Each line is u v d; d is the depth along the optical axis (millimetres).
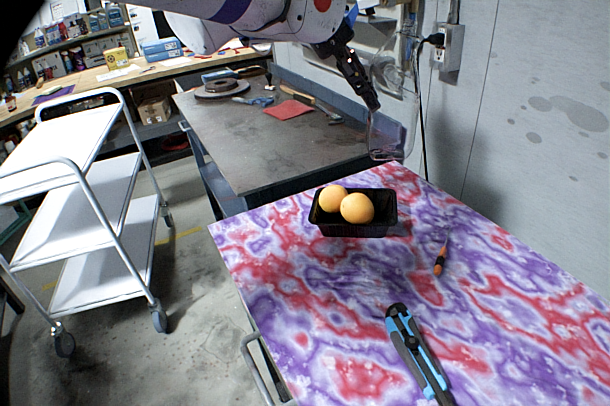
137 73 2434
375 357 517
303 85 1576
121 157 1868
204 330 1612
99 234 1325
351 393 475
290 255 695
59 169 1145
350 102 1286
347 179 921
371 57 1033
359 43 1118
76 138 1367
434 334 546
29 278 1882
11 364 1419
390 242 719
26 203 2418
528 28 660
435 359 512
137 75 2381
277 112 1353
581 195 705
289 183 997
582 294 597
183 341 1564
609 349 508
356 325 562
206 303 1740
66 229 1358
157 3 271
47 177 1104
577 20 571
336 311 585
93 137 1358
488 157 888
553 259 828
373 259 681
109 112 1602
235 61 2733
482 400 460
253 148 1120
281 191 997
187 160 2982
